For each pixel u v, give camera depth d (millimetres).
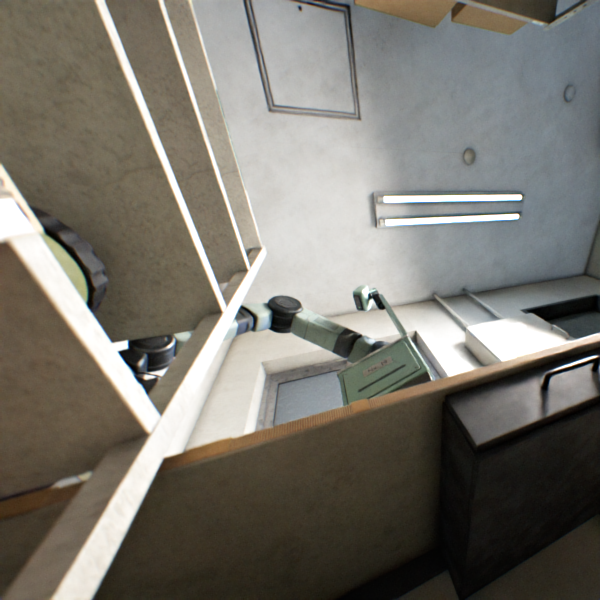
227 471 361
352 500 495
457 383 476
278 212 1632
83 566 210
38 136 388
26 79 365
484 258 2394
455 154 1906
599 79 2101
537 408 442
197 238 525
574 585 708
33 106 376
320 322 872
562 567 741
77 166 415
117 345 824
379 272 2056
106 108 402
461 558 542
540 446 434
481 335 1557
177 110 639
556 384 495
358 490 489
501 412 434
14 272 213
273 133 1469
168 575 397
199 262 527
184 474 337
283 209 1636
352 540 551
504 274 2568
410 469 526
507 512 499
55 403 260
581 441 495
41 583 195
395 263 2076
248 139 1439
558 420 444
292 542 477
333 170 1653
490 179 2094
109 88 395
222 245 786
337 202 1737
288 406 1423
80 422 275
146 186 454
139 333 537
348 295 2035
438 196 1917
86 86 387
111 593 370
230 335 739
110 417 284
